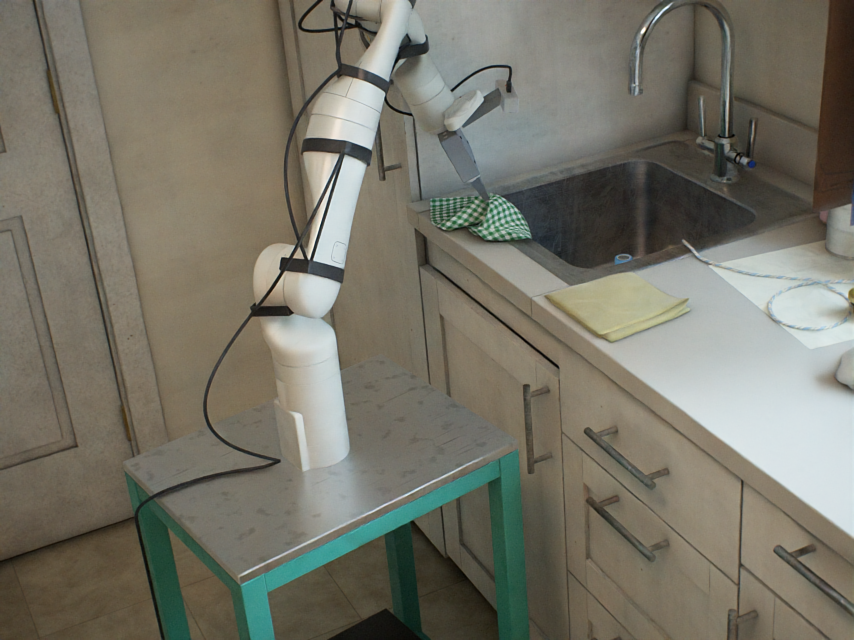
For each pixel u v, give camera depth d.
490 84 2.440
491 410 2.419
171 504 1.899
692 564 1.893
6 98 2.689
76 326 2.948
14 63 2.670
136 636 2.834
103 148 2.790
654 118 2.635
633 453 1.960
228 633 2.819
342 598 2.889
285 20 2.824
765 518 1.691
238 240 3.026
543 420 2.210
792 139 2.391
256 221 3.028
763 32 2.413
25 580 3.033
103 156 2.796
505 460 1.972
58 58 2.677
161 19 2.753
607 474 2.055
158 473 1.971
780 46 2.382
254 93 2.906
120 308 2.948
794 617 1.694
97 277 2.911
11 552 3.095
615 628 2.181
